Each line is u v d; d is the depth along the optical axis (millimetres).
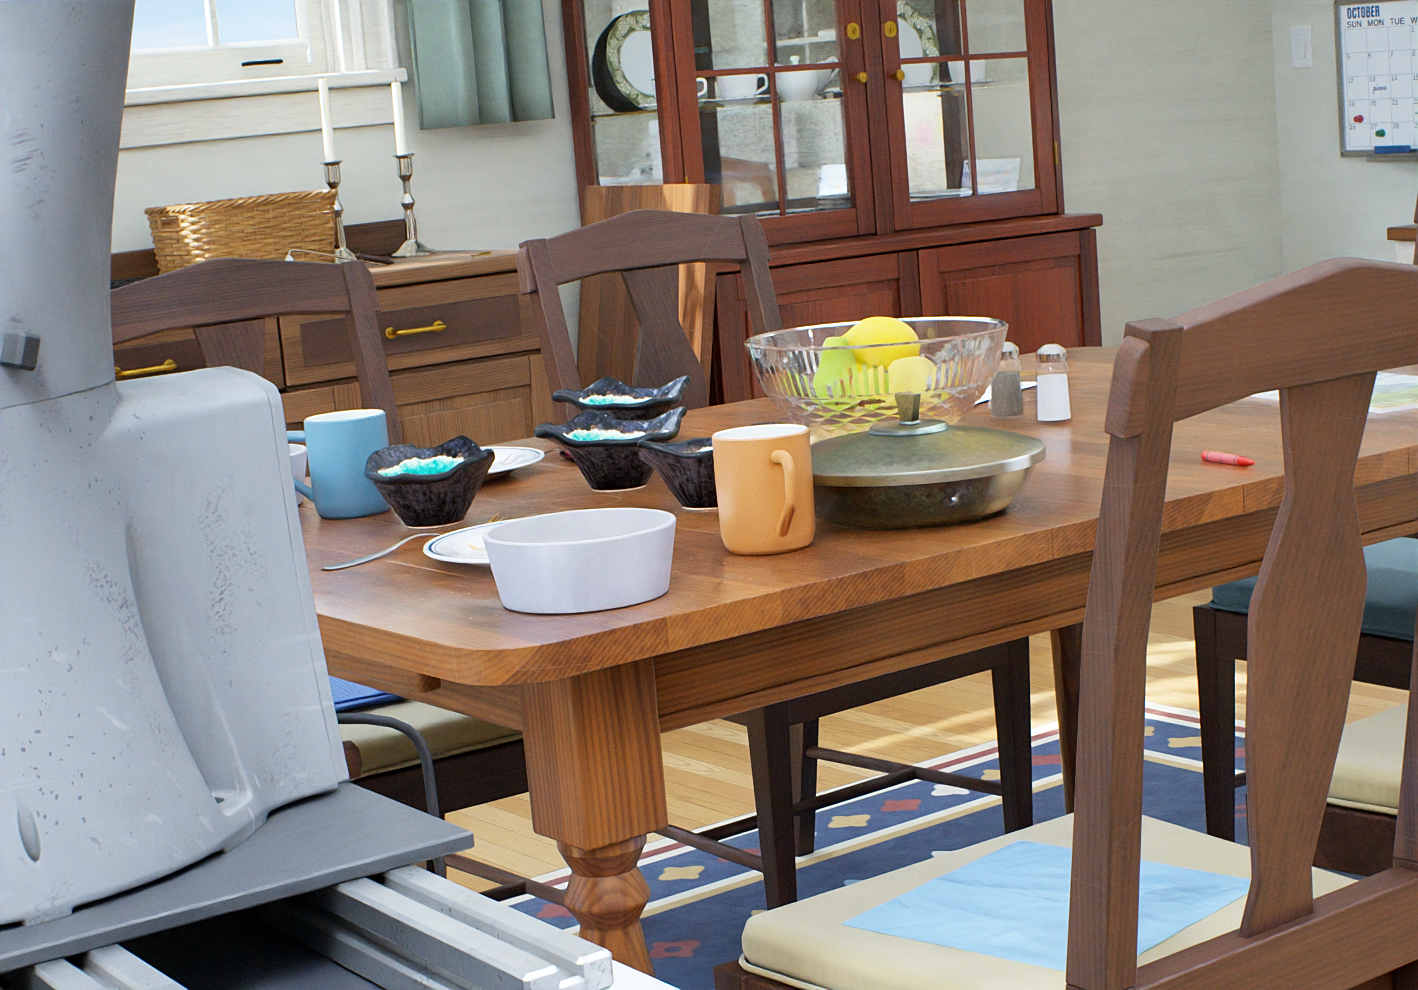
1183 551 2265
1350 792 2308
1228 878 2008
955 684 4706
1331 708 1768
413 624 1843
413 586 1997
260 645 848
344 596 1979
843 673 2020
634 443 2370
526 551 1820
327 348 4274
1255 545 2328
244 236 4374
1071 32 5975
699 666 1932
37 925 743
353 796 862
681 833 3256
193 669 825
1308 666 1736
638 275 3373
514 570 1836
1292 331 1603
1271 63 6447
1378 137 6219
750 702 1963
